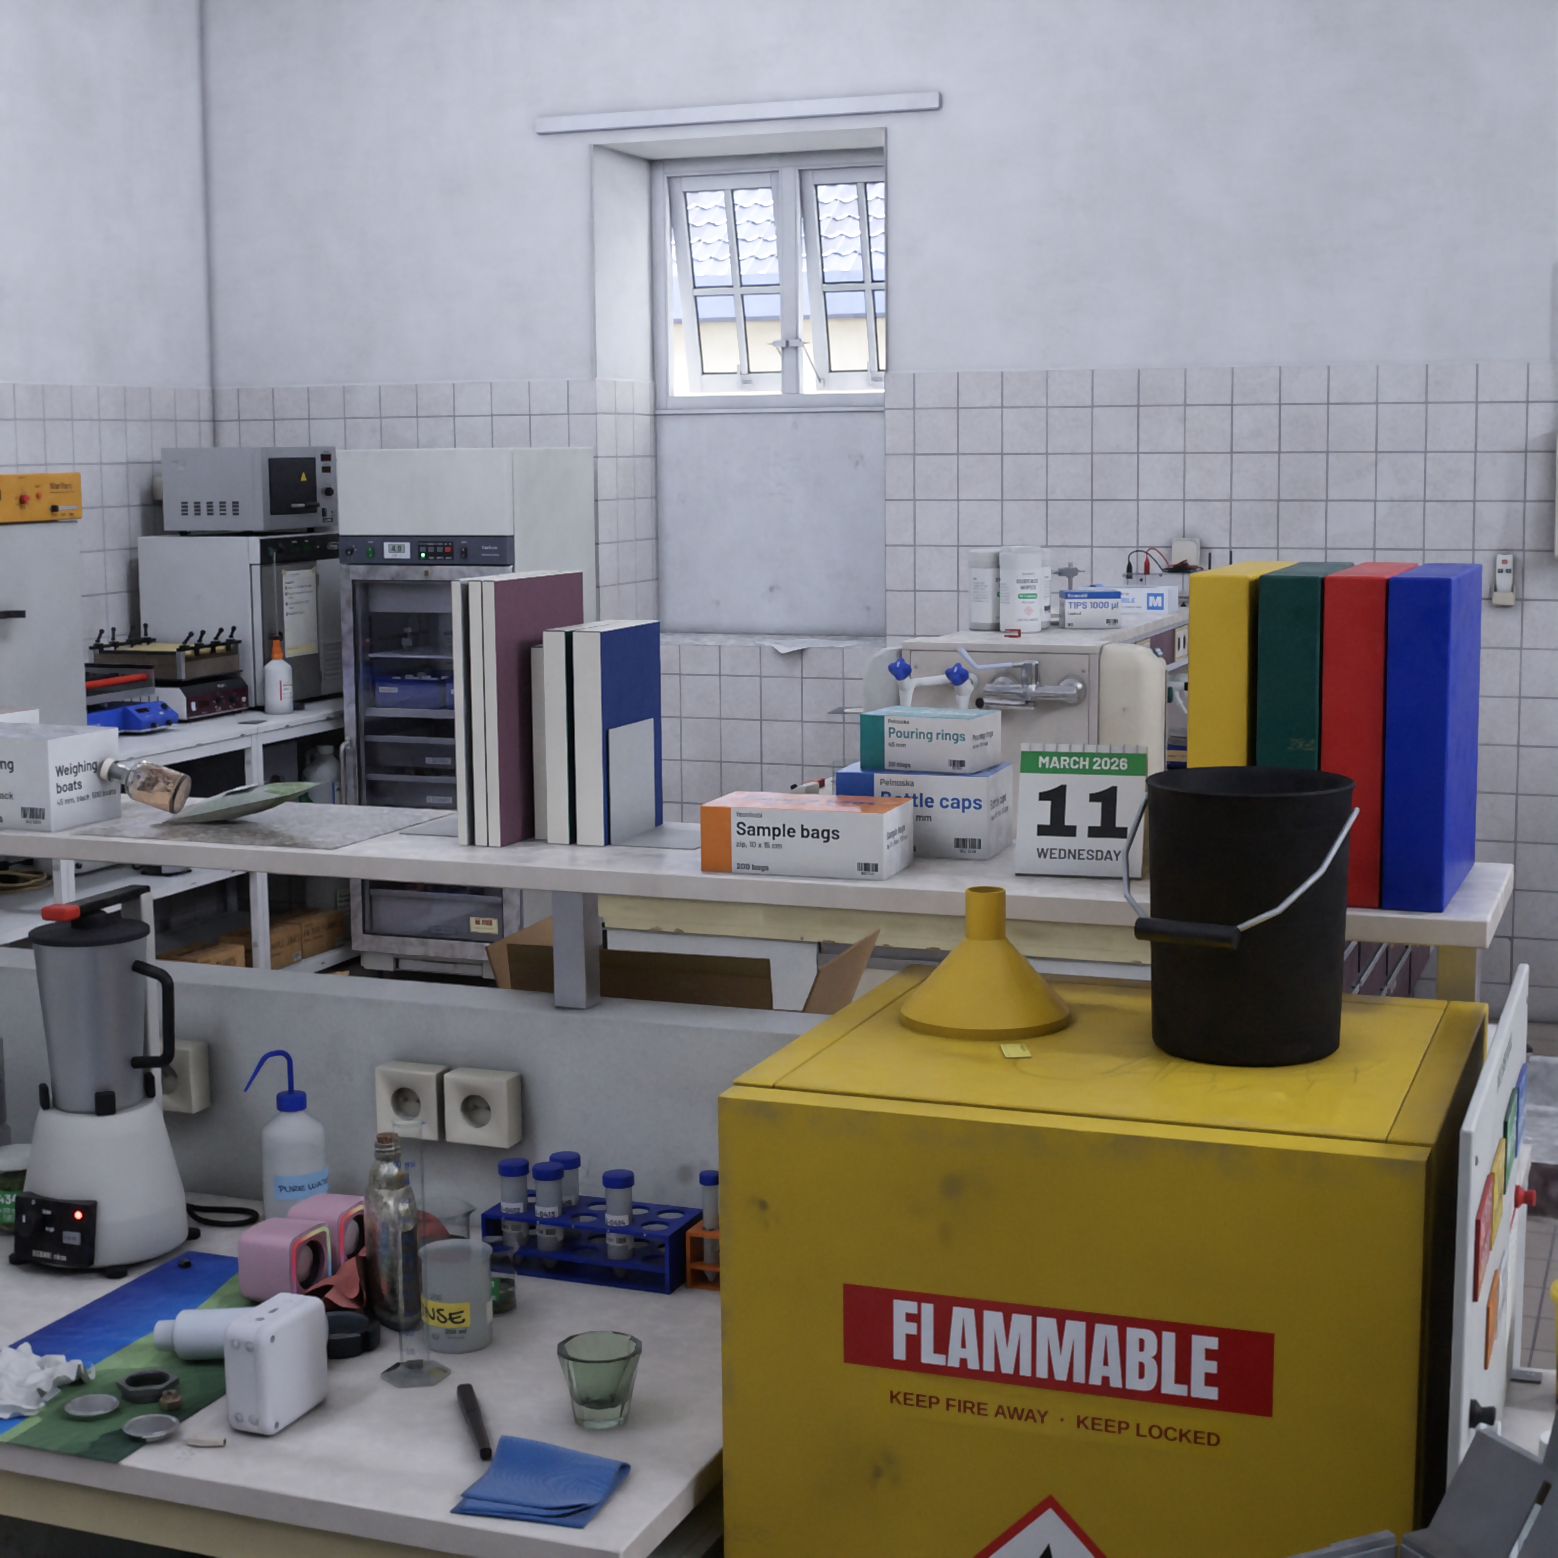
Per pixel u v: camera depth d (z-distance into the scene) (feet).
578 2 26.791
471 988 9.283
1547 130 23.317
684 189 28.496
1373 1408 6.090
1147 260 24.882
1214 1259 6.194
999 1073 6.808
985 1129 6.376
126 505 27.563
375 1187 7.977
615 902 16.733
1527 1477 5.335
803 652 26.753
